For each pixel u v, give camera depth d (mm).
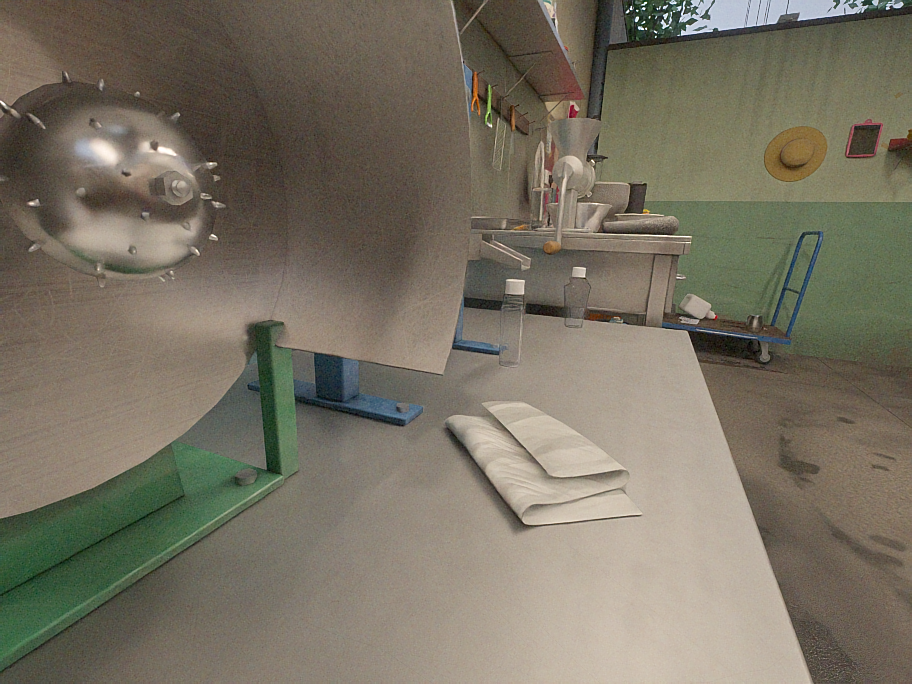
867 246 2983
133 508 271
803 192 3057
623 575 256
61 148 136
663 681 195
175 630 212
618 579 253
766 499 1415
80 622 214
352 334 293
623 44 3281
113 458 236
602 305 1119
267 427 329
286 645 206
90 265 156
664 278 997
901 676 848
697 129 3223
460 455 386
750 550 280
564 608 232
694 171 3288
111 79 212
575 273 907
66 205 140
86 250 150
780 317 3272
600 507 316
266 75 276
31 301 196
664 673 199
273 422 325
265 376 317
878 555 1177
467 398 519
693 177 3298
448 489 335
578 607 233
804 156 2915
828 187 2997
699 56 3123
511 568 258
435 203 275
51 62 191
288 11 240
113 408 232
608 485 339
